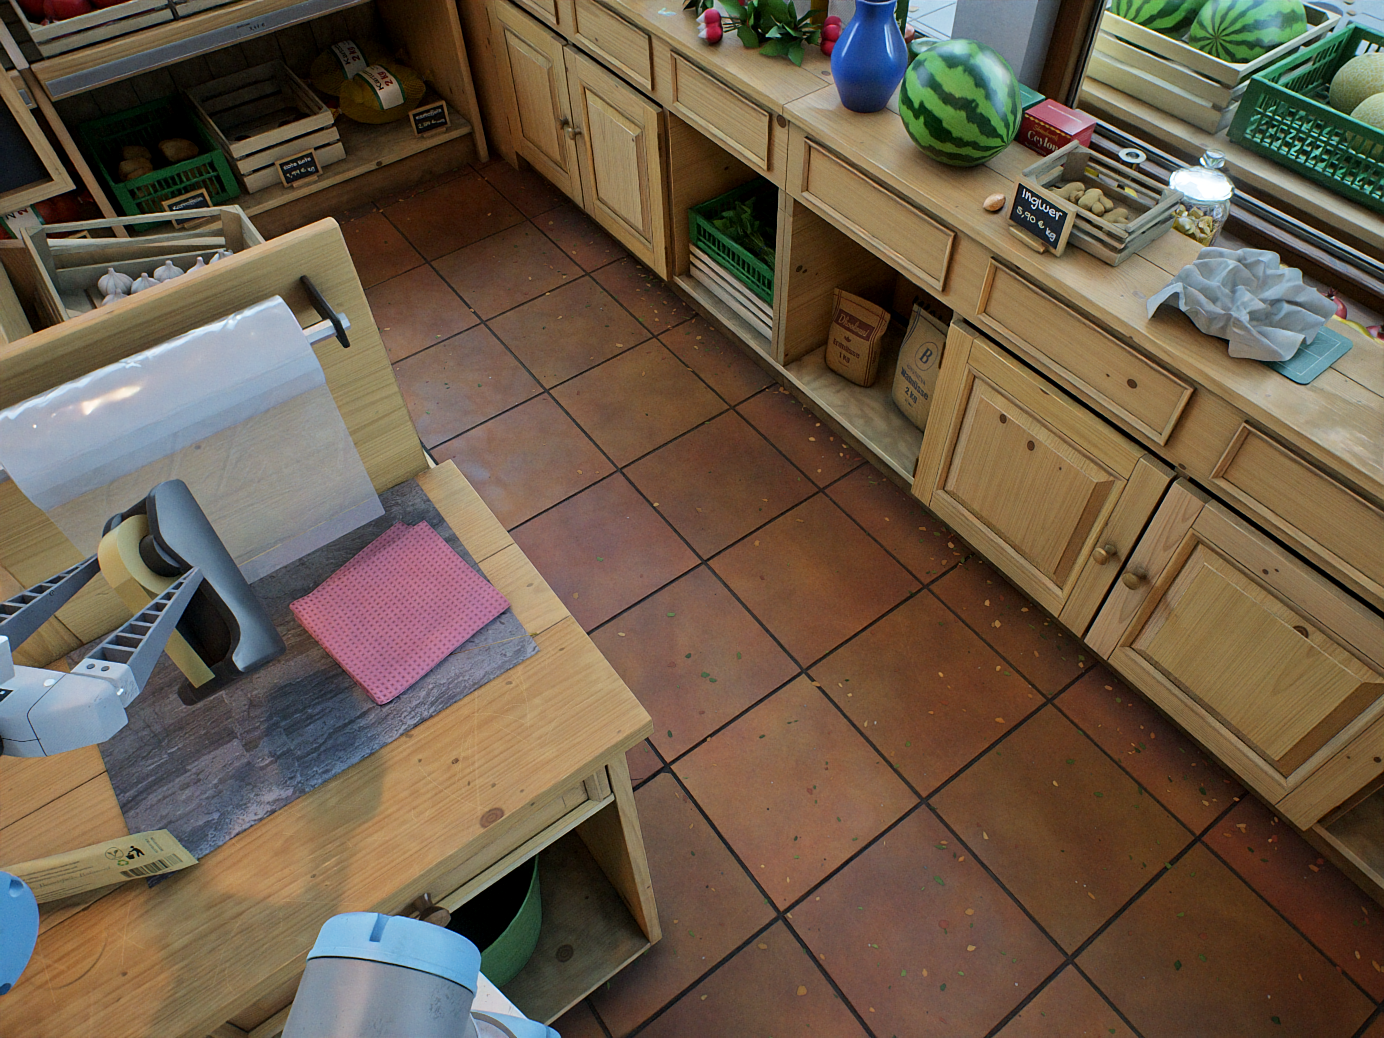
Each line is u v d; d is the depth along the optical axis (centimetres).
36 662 91.9
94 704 53.6
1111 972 153.6
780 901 162.0
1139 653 170.7
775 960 156.3
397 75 316.3
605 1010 152.5
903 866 164.9
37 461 69.4
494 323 256.4
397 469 103.8
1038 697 183.8
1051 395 156.4
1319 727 144.6
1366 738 138.1
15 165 146.0
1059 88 201.1
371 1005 38.8
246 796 83.6
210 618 69.2
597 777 95.8
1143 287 142.0
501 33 260.1
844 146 168.7
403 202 292.5
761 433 228.8
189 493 69.6
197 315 79.3
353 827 81.8
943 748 178.0
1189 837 166.5
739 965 156.0
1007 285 155.3
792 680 188.0
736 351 246.5
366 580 95.9
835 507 214.0
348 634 92.0
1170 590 156.6
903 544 207.1
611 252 273.8
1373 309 171.4
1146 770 174.1
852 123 172.4
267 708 88.8
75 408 70.4
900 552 205.8
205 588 67.2
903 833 168.4
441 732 87.0
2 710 52.3
